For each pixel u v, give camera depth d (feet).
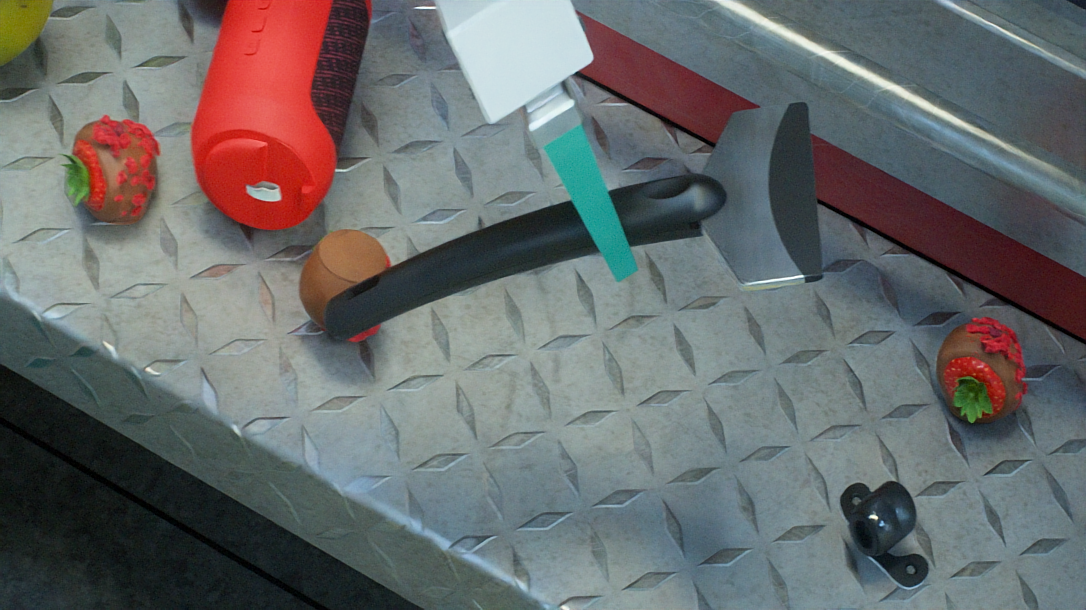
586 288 3.788
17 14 3.688
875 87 3.556
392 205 3.822
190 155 3.816
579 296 3.776
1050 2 3.551
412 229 3.801
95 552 5.470
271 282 3.699
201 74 3.916
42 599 5.381
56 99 3.839
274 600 5.471
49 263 3.654
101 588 5.420
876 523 3.482
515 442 3.600
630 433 3.642
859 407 3.737
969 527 3.640
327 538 3.624
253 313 3.660
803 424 3.702
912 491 3.662
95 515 5.525
